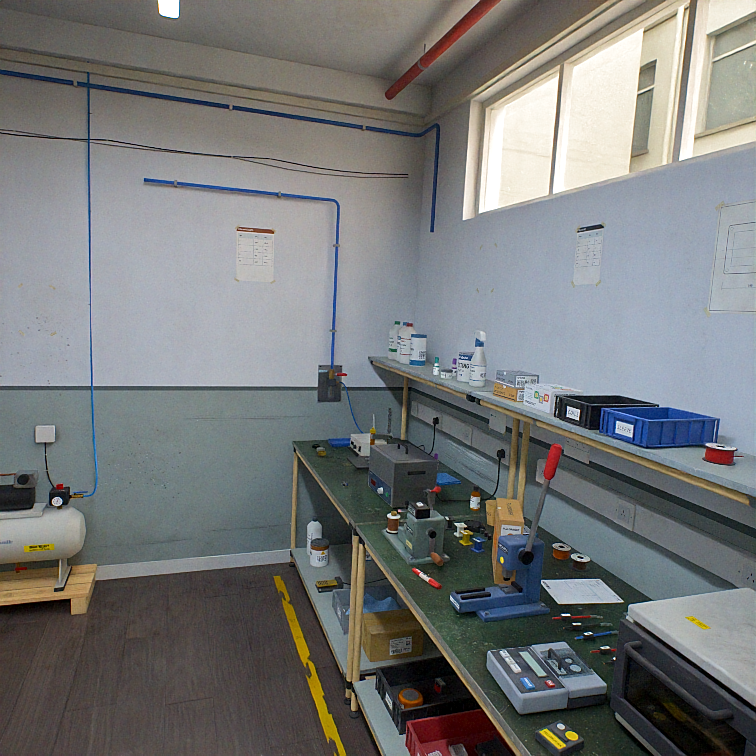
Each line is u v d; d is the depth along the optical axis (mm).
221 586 3308
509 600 1662
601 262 2070
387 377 3701
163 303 3217
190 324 3278
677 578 1748
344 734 2230
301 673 2579
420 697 2150
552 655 1385
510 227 2641
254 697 2409
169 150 3113
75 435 3170
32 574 3107
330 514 3710
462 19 2449
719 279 1617
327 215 3435
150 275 3176
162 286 3203
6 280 2964
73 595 2933
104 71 2945
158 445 3315
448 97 3259
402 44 2907
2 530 2841
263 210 3316
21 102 2877
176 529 3415
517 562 1647
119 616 2952
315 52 3056
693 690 1019
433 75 3280
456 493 2698
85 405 3164
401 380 3735
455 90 3177
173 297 3229
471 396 2367
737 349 1565
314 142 3352
